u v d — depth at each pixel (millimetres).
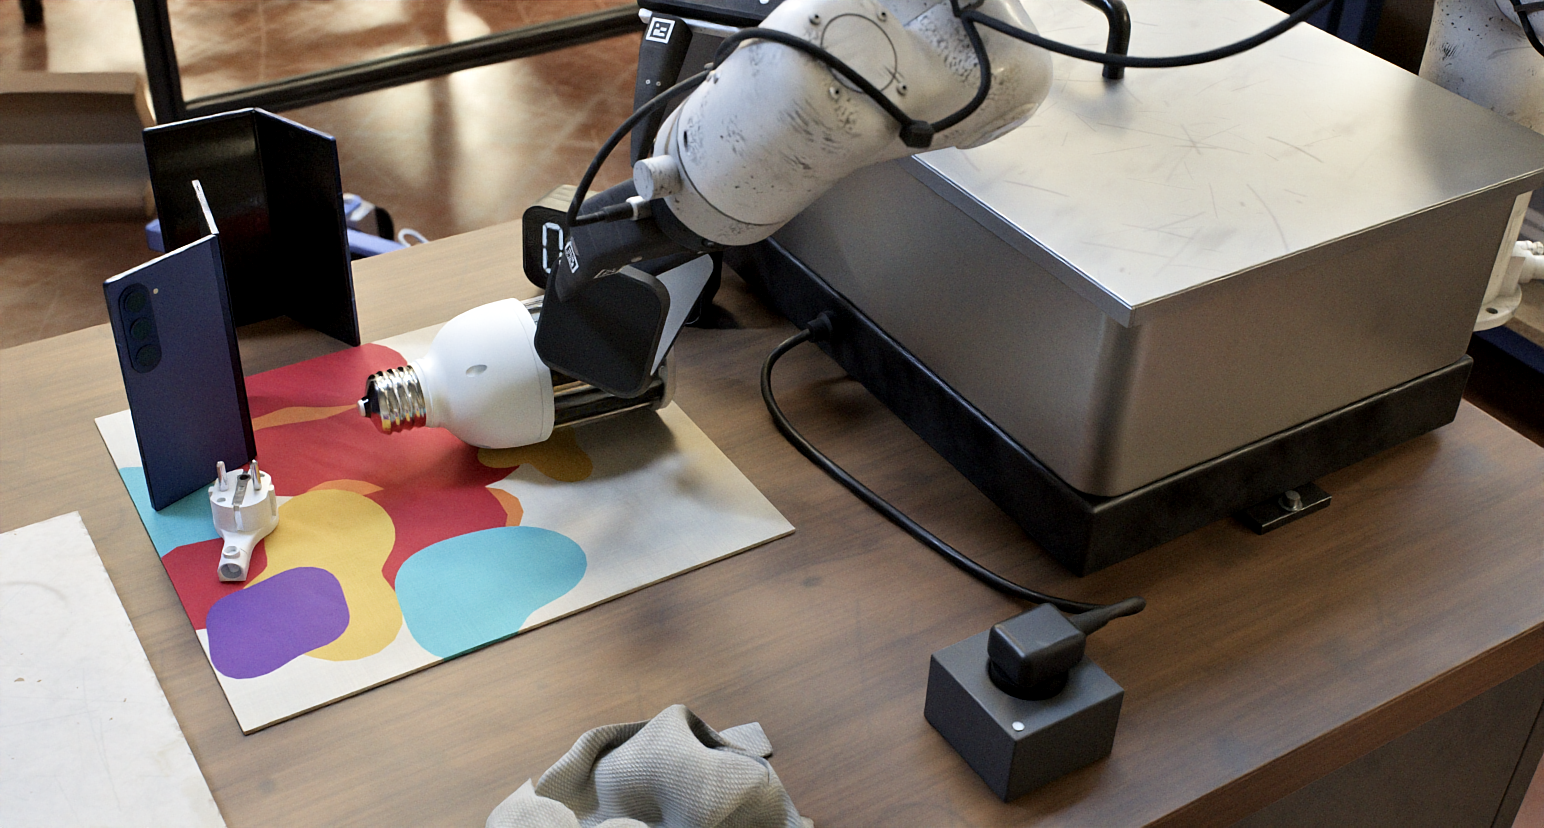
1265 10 1157
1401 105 1037
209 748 856
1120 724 887
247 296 1166
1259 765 866
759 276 1203
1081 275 864
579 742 817
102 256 2698
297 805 827
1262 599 971
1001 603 962
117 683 870
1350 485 1062
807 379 1142
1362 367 1010
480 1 3601
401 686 896
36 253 2700
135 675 875
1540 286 2411
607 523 1007
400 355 1147
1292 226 907
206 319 975
